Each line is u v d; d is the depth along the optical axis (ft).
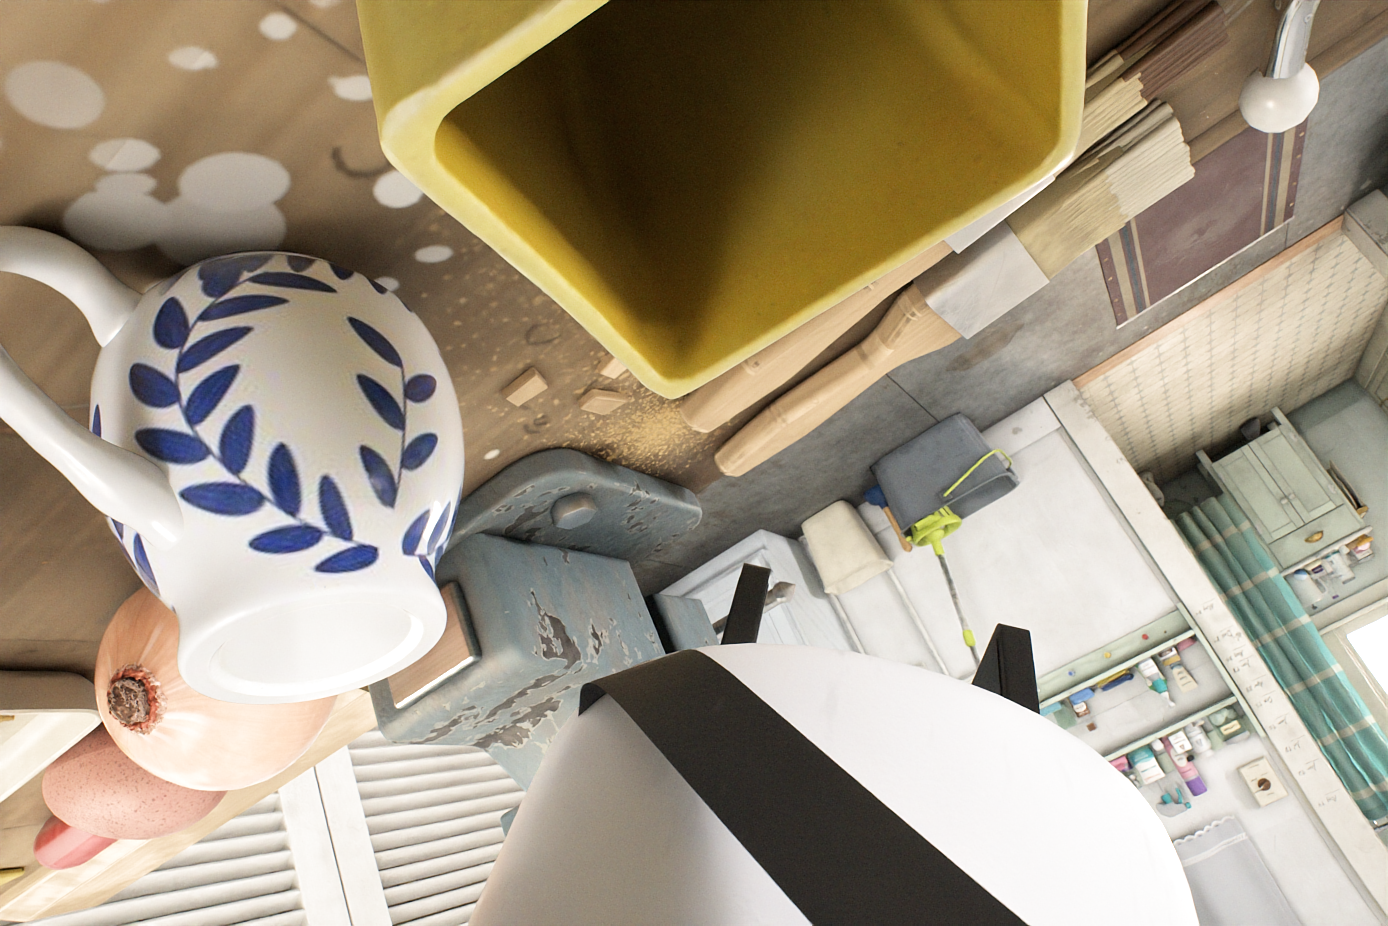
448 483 0.682
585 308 0.457
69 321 0.697
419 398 0.662
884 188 0.547
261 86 0.599
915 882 0.208
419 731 1.184
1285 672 13.823
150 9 0.528
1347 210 9.444
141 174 0.617
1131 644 9.713
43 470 0.826
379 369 0.640
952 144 0.538
